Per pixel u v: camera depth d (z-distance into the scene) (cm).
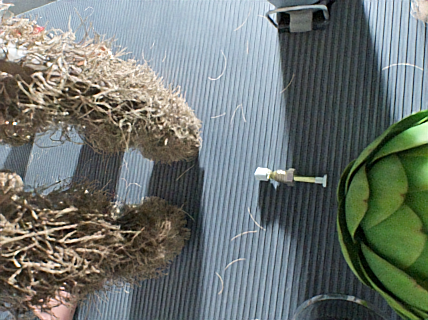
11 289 13.7
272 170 26.3
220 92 30.3
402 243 10.7
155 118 20.6
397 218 10.8
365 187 12.1
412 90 21.8
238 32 30.4
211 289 27.5
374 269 12.3
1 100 15.6
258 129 27.6
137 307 31.5
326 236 23.3
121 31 39.9
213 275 27.6
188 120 27.0
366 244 15.0
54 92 14.7
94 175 38.1
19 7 137.0
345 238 15.6
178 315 28.8
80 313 35.6
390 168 11.7
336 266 22.6
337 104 24.4
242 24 30.2
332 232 23.1
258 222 26.2
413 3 22.6
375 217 11.7
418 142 11.0
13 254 13.7
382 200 11.4
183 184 30.9
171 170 32.0
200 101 31.4
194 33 33.3
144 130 18.5
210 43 32.0
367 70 23.6
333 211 23.3
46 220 15.1
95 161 38.4
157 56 35.7
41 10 52.1
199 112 31.3
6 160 50.2
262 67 28.4
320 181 23.1
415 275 11.0
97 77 16.5
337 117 24.2
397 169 11.3
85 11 45.0
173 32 35.0
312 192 24.3
